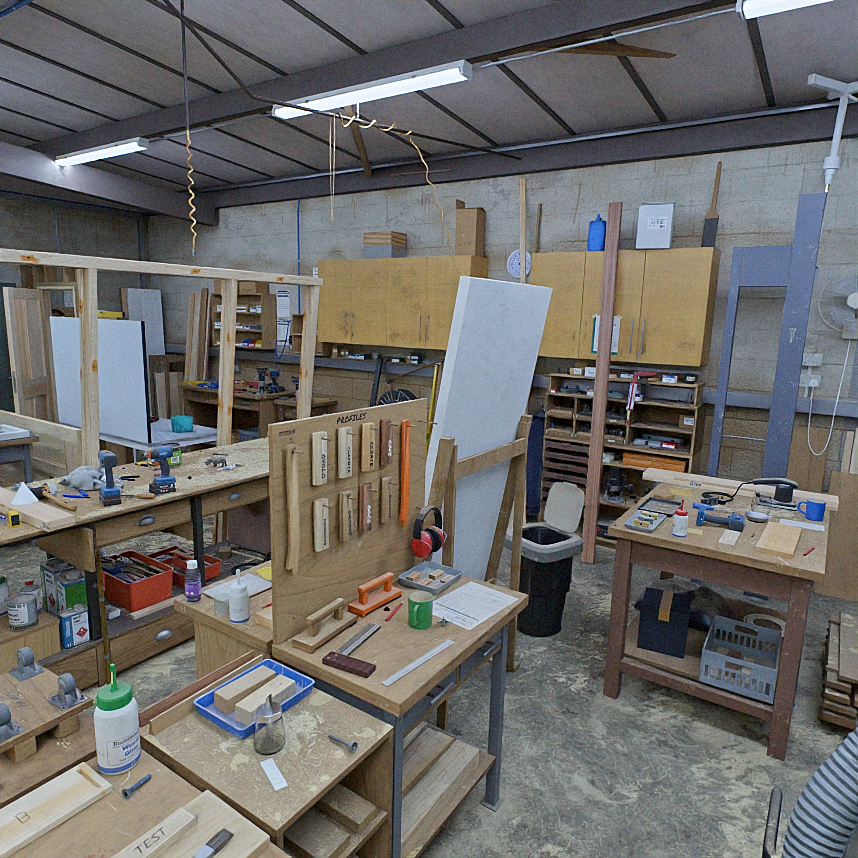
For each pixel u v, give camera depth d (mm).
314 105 4050
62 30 3864
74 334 5305
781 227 4287
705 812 2322
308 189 6673
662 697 3022
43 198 7283
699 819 2289
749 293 4454
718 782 2474
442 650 1819
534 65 3885
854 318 3967
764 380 4479
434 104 4578
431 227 5876
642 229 4445
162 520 3214
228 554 3964
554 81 4087
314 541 1879
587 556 4647
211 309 7883
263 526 4025
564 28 3159
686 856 2129
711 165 4476
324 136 5474
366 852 1654
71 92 4868
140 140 5174
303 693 1644
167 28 3745
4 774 1360
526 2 3208
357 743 1462
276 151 6000
